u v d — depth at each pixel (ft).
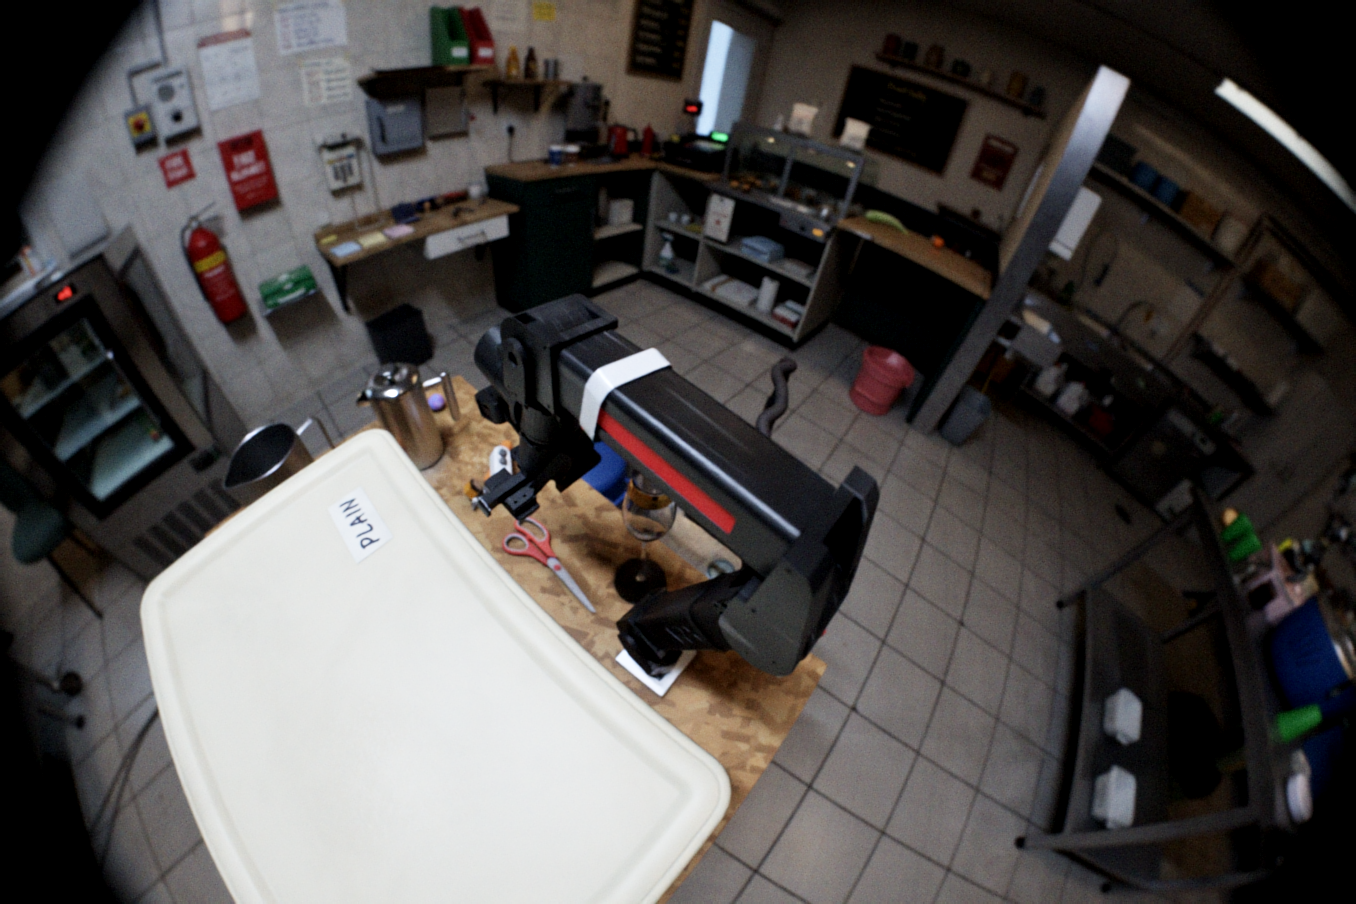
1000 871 2.617
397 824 0.707
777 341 8.613
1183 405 5.851
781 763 3.452
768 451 0.729
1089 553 6.020
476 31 3.904
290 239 4.038
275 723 0.757
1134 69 3.618
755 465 0.701
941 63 6.682
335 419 5.355
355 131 3.699
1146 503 7.595
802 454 6.416
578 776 0.906
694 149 6.981
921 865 2.753
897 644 4.463
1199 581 6.041
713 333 8.494
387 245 4.429
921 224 9.745
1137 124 4.564
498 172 5.790
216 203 2.840
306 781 0.692
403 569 1.188
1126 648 3.787
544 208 6.201
